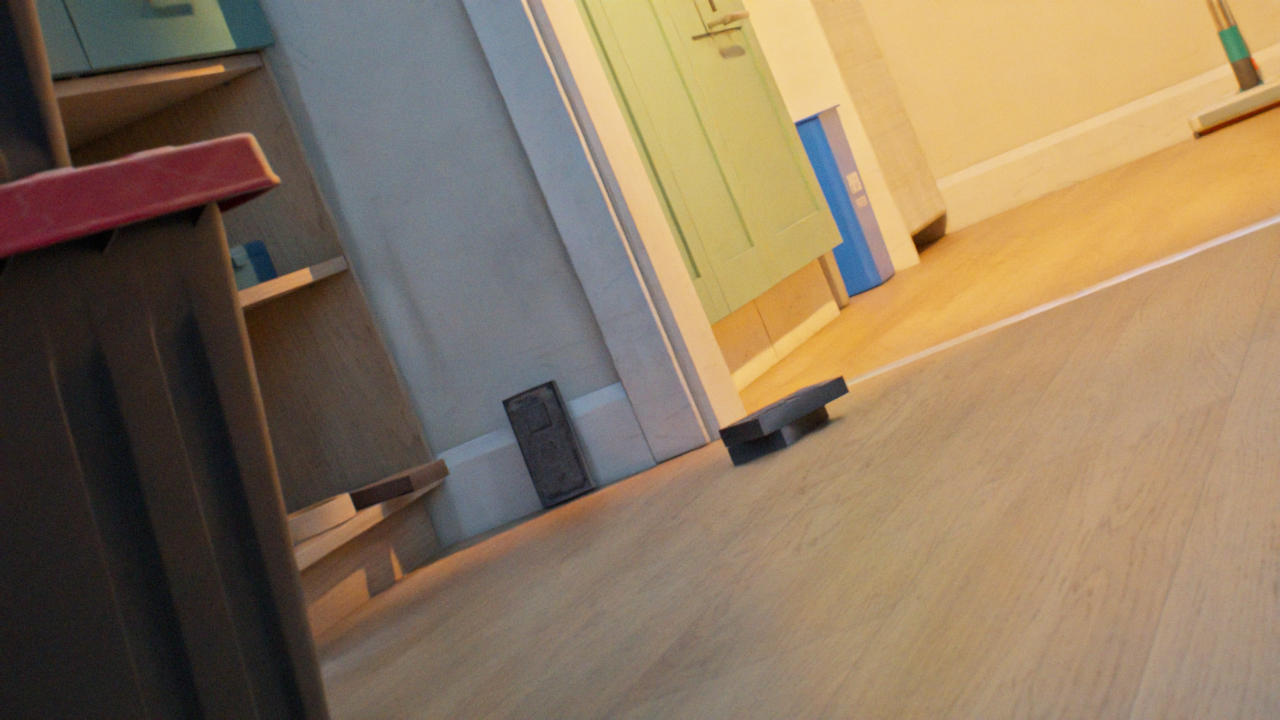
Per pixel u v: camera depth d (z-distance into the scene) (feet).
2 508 3.867
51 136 4.618
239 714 4.374
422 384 10.692
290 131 10.607
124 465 4.244
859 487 7.529
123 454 4.245
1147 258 10.619
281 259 10.664
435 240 10.625
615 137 10.627
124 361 4.301
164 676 4.214
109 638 4.054
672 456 10.439
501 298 10.587
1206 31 17.094
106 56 9.275
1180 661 4.199
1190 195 12.768
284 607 4.613
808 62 15.833
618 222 10.433
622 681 6.027
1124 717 4.008
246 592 4.534
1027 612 5.001
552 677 6.477
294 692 4.585
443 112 10.570
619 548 8.373
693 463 9.945
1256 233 9.910
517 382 10.604
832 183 15.210
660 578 7.365
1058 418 7.287
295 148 10.609
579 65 10.558
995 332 10.173
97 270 4.292
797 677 5.272
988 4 17.377
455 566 9.814
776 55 15.871
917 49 17.503
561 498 10.418
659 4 12.779
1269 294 8.069
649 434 10.450
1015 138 17.417
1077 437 6.825
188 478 4.404
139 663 4.152
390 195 10.649
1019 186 17.394
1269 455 5.565
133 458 4.254
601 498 10.057
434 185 10.605
